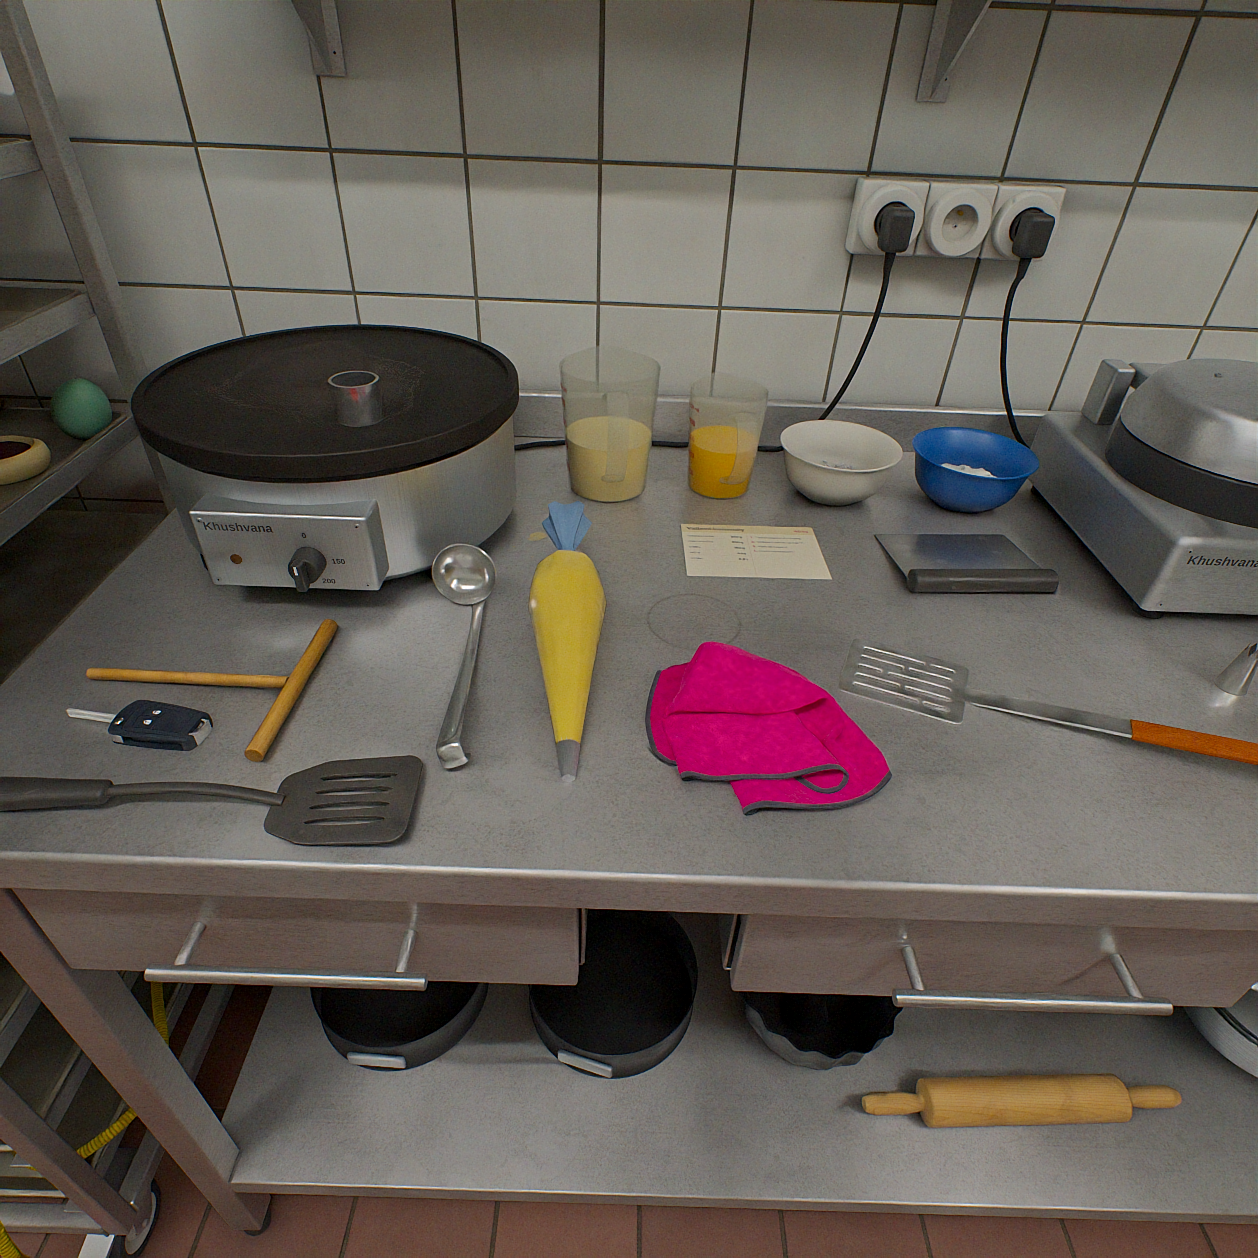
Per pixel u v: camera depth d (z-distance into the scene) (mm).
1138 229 899
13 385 1033
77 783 528
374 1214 1083
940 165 863
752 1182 957
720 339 982
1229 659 711
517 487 930
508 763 580
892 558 819
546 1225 1080
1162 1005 562
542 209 896
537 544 828
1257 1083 1071
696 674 611
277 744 587
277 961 622
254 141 860
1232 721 644
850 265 928
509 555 809
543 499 909
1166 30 789
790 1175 964
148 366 1014
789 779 572
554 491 926
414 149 862
